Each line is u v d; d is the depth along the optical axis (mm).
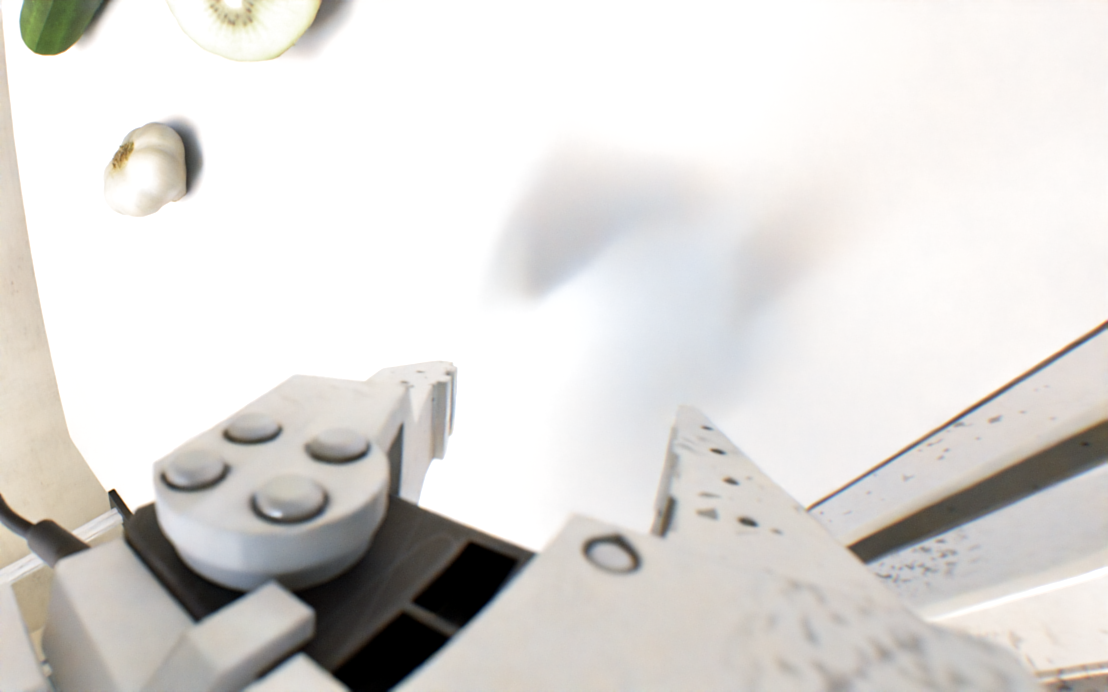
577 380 103
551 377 110
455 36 99
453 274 127
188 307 268
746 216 59
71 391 618
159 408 365
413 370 94
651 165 73
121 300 348
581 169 87
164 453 396
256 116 170
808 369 53
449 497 154
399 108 122
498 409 127
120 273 331
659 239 76
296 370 207
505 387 123
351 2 118
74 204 359
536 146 94
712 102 58
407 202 132
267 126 168
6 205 668
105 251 340
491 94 98
